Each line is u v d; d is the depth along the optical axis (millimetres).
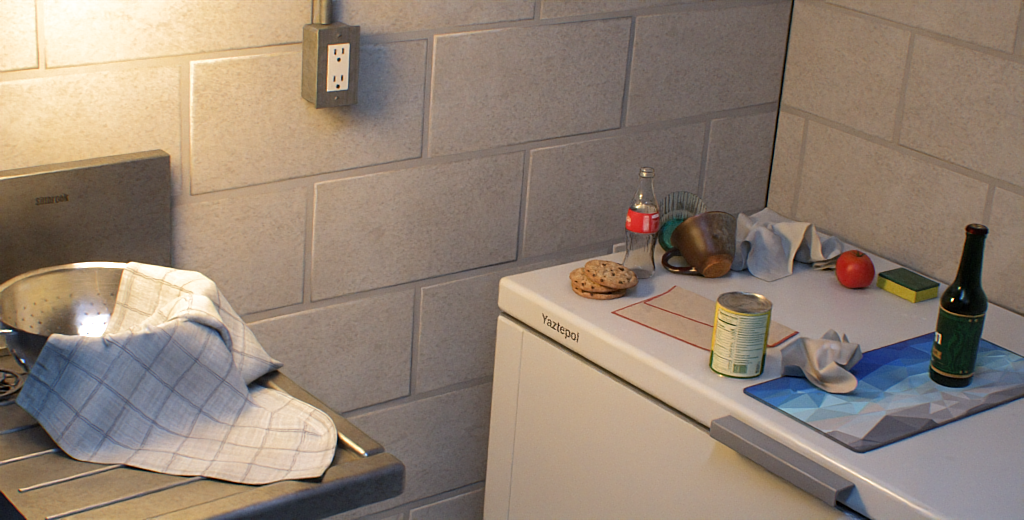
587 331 2416
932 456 2095
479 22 2540
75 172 2168
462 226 2655
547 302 2488
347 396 2624
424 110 2532
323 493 1830
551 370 2507
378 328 2617
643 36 2762
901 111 2811
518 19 2585
